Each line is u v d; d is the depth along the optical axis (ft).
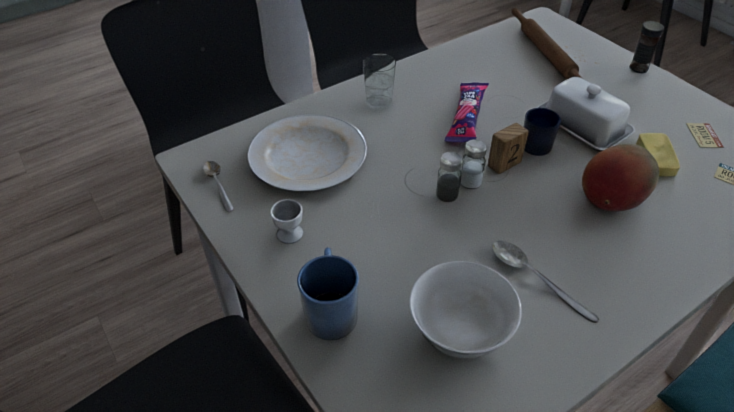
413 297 2.641
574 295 2.887
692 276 2.960
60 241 6.454
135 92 4.917
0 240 6.470
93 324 5.692
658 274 2.972
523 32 4.631
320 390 2.546
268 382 3.664
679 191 3.396
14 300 5.894
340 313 2.564
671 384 3.503
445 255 3.074
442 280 2.787
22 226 6.618
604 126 3.561
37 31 9.788
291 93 6.986
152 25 4.822
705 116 3.903
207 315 5.763
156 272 6.142
